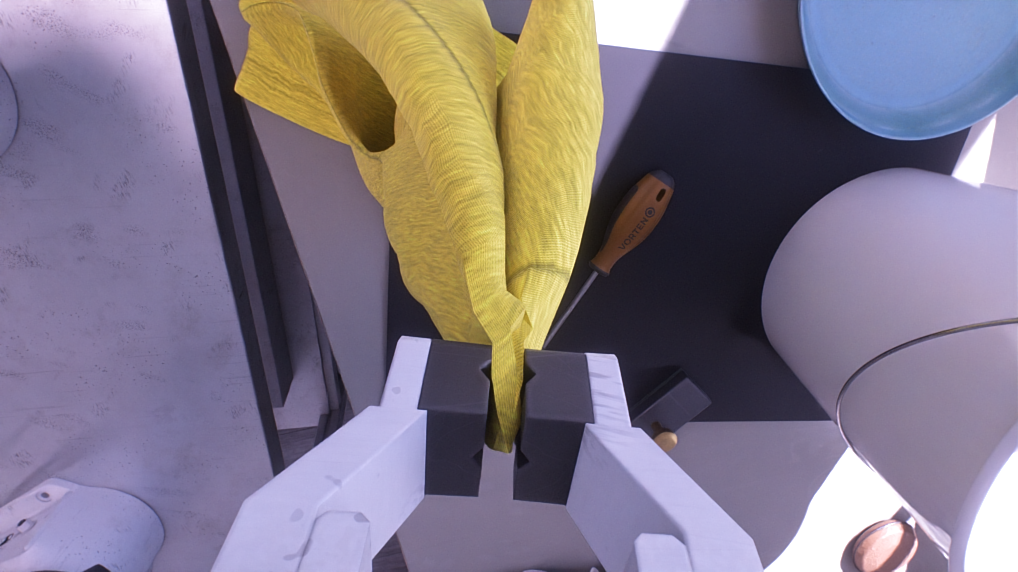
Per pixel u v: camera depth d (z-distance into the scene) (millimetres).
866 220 457
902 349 377
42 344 628
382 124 411
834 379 442
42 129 544
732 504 669
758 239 526
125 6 514
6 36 510
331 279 481
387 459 74
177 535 760
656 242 511
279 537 61
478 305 98
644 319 542
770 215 517
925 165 521
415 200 175
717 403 598
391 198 197
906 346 350
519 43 164
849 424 437
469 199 111
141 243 601
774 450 643
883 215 449
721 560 64
